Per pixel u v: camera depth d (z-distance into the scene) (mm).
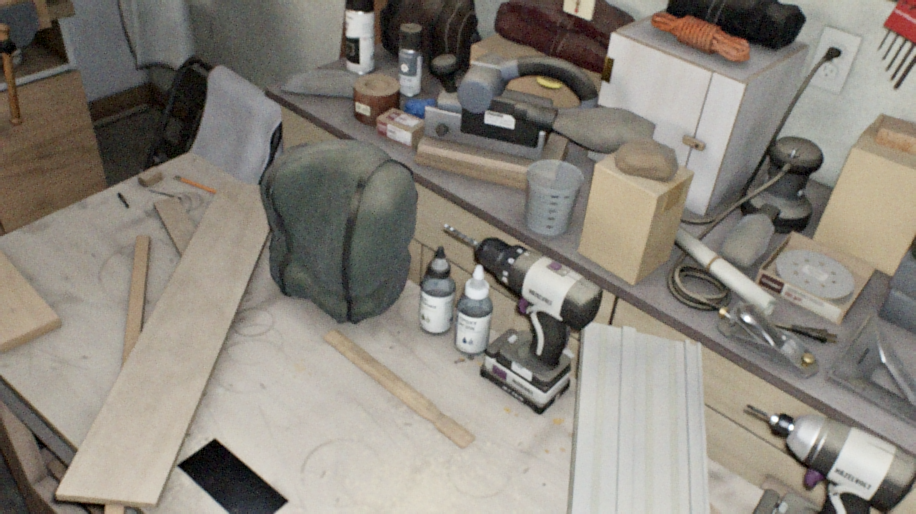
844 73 1500
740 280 1282
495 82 1455
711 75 1370
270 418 1134
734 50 1369
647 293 1321
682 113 1439
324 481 1059
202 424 1118
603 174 1278
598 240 1346
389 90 1664
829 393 1172
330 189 1175
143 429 1076
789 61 1437
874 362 1212
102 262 1369
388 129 1630
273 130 1881
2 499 1947
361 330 1282
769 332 1215
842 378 1180
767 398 1263
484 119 1479
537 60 1436
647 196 1233
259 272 1375
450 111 1511
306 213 1213
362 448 1104
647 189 1233
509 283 1098
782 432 922
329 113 1714
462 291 1675
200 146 2076
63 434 1092
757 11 1422
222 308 1266
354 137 1644
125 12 2335
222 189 1517
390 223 1148
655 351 1143
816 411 1212
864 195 1361
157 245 1414
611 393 1084
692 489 997
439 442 1120
